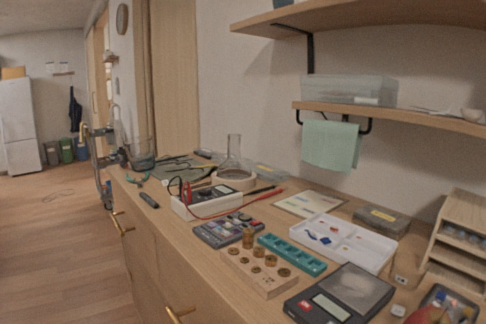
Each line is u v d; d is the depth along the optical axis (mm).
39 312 1108
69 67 4080
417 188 395
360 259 308
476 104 260
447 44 281
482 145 263
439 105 329
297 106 476
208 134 1035
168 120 1885
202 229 411
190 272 345
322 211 461
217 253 360
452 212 227
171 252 399
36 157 3615
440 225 248
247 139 832
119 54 2040
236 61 802
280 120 692
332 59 511
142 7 1590
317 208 475
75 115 4307
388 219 366
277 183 628
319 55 538
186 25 1761
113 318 1131
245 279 296
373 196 487
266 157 769
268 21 465
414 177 399
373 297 219
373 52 422
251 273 292
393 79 401
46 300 1204
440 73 312
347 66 484
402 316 198
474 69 246
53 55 3878
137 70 1709
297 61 598
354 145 387
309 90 588
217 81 914
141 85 1752
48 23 3366
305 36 557
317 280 287
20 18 2819
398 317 202
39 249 1693
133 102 1870
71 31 3914
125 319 1130
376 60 422
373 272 265
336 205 482
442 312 134
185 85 1883
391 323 198
